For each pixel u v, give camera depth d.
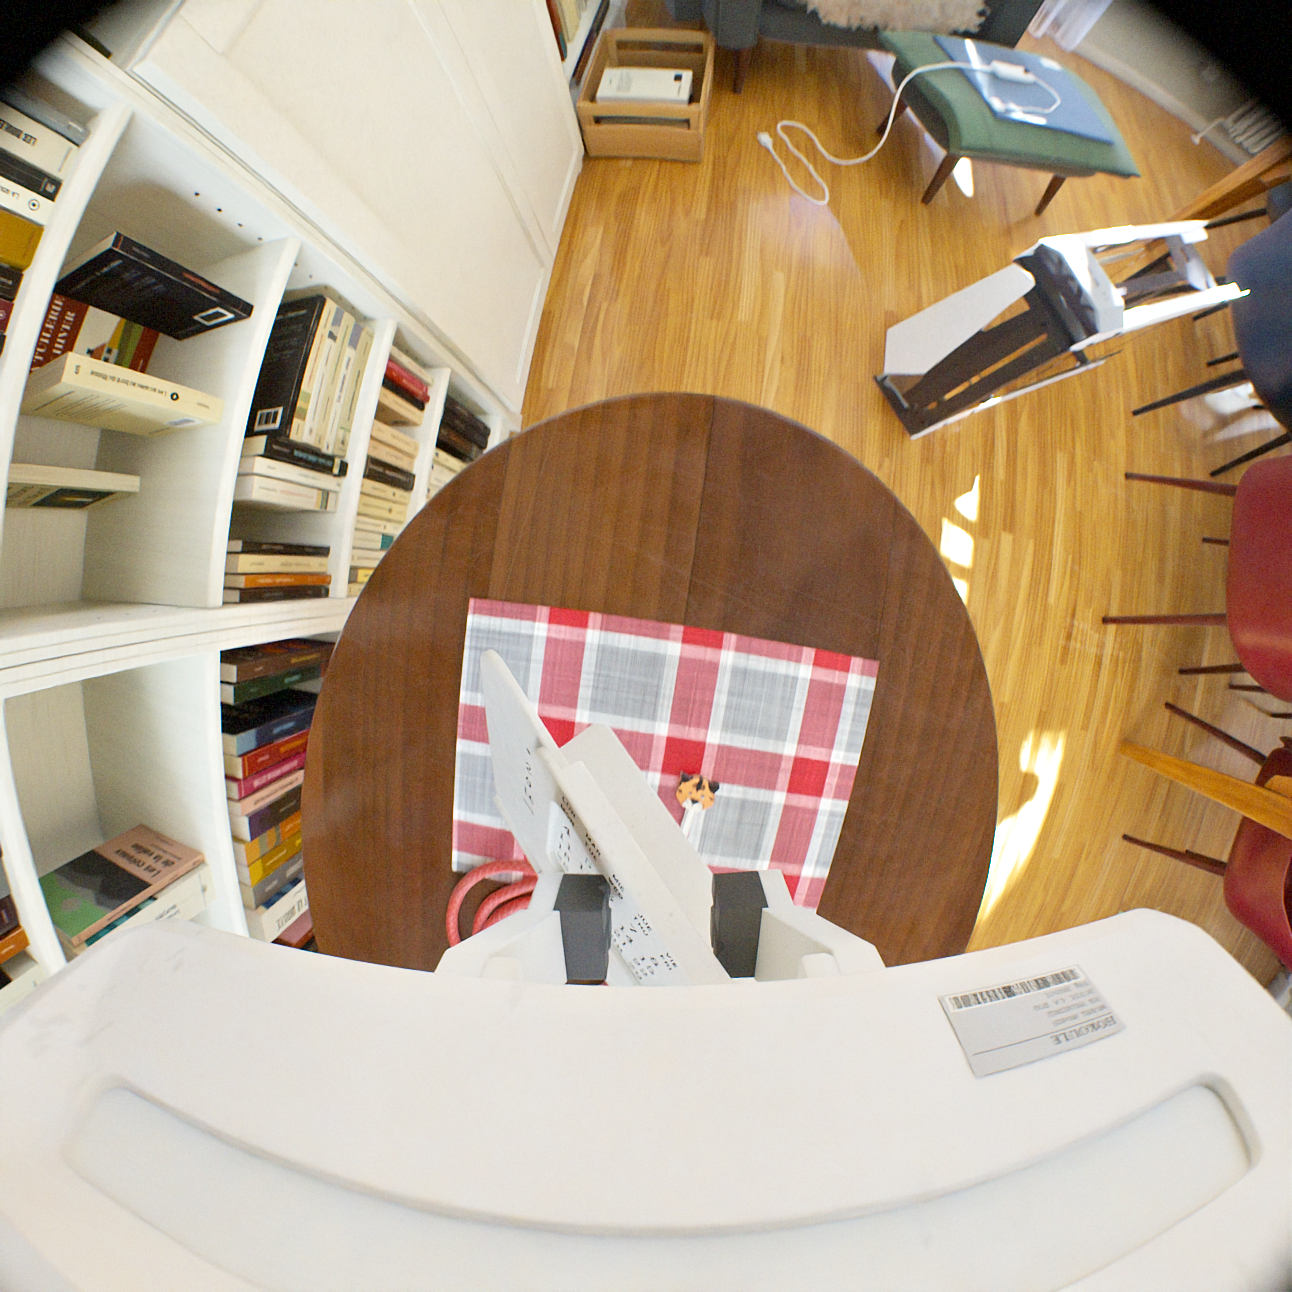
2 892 0.185
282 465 0.451
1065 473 0.981
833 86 0.755
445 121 0.379
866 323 0.967
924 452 1.025
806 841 0.440
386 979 0.069
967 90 0.443
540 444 0.394
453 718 0.445
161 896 0.365
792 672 0.413
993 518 1.036
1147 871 1.167
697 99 0.807
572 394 1.072
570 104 0.655
